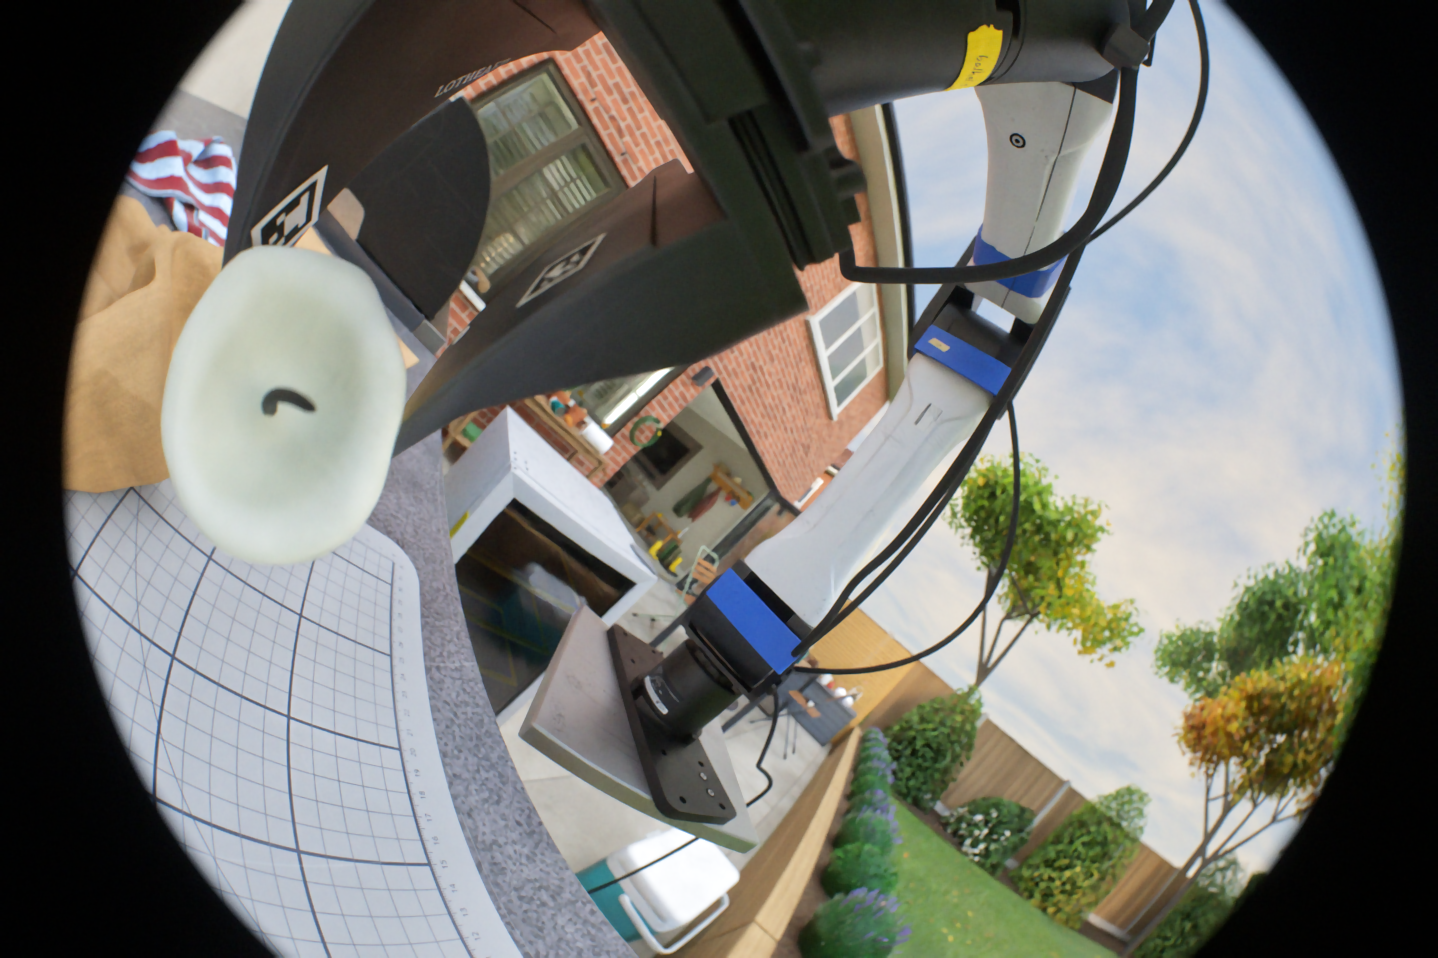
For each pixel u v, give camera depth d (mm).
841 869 760
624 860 536
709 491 6577
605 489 6910
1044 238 135
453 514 670
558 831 709
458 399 51
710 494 6351
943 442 218
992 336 216
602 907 451
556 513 711
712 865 657
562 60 1316
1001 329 220
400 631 132
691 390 3608
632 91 1719
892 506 220
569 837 714
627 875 244
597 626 314
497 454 731
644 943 450
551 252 70
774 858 926
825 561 223
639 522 6451
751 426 4473
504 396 53
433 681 130
